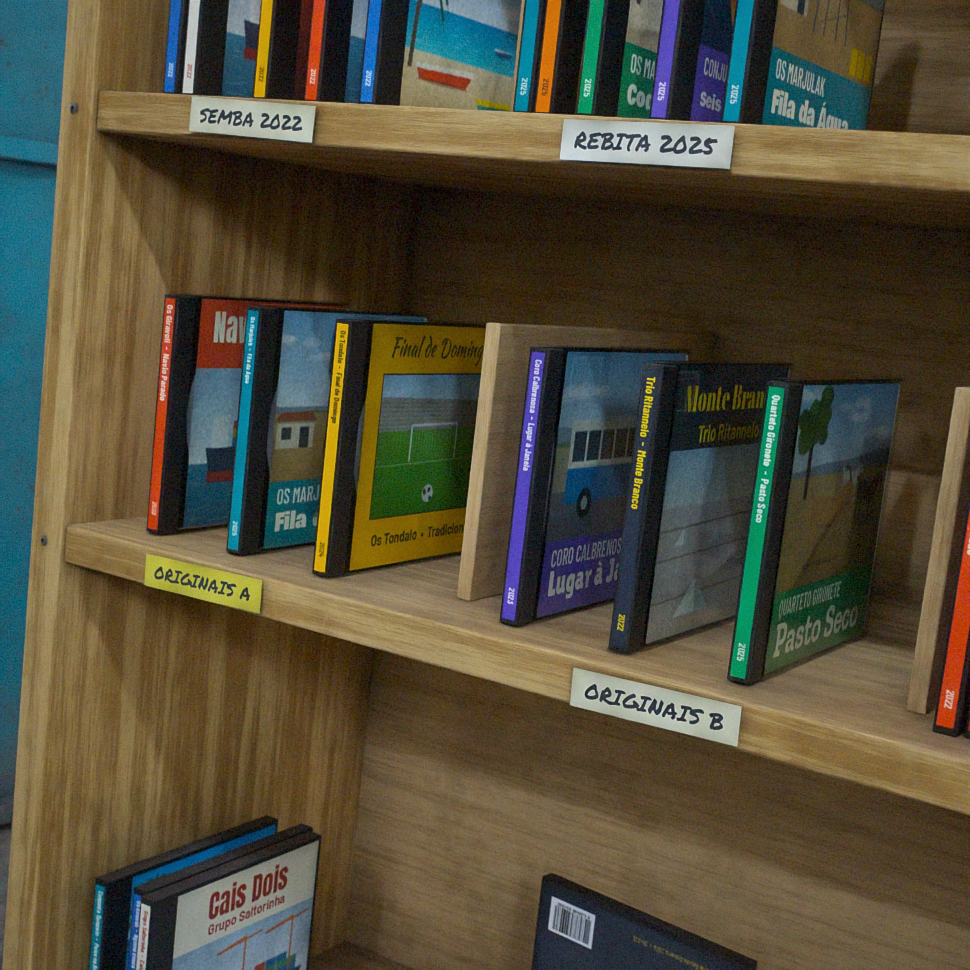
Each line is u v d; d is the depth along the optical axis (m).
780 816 0.913
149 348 0.840
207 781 0.942
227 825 0.965
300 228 0.926
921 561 0.858
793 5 0.647
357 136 0.695
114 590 0.849
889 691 0.653
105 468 0.828
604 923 0.894
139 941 0.837
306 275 0.938
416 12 0.734
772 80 0.643
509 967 1.023
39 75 2.187
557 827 0.996
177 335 0.790
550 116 0.642
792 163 0.587
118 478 0.837
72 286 0.792
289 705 0.997
